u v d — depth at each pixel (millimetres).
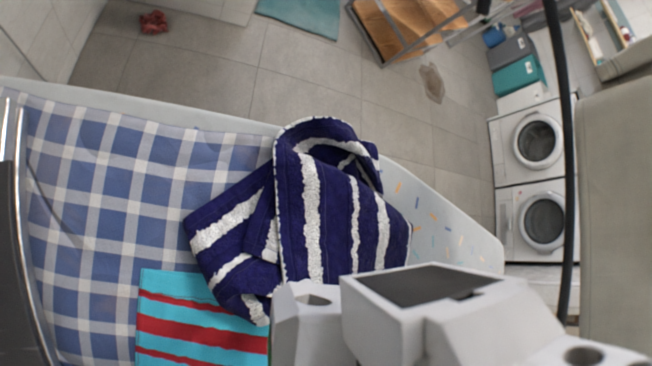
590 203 247
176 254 198
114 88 873
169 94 992
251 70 1196
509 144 1978
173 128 214
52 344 118
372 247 256
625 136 207
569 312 832
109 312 158
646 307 145
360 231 251
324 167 243
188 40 1061
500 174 2025
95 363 138
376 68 1602
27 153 140
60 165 157
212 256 195
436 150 1743
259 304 204
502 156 2029
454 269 63
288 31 1335
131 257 179
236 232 218
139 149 196
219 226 213
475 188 1917
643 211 186
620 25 1358
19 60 418
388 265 272
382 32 1612
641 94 183
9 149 113
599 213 235
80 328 140
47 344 112
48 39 534
